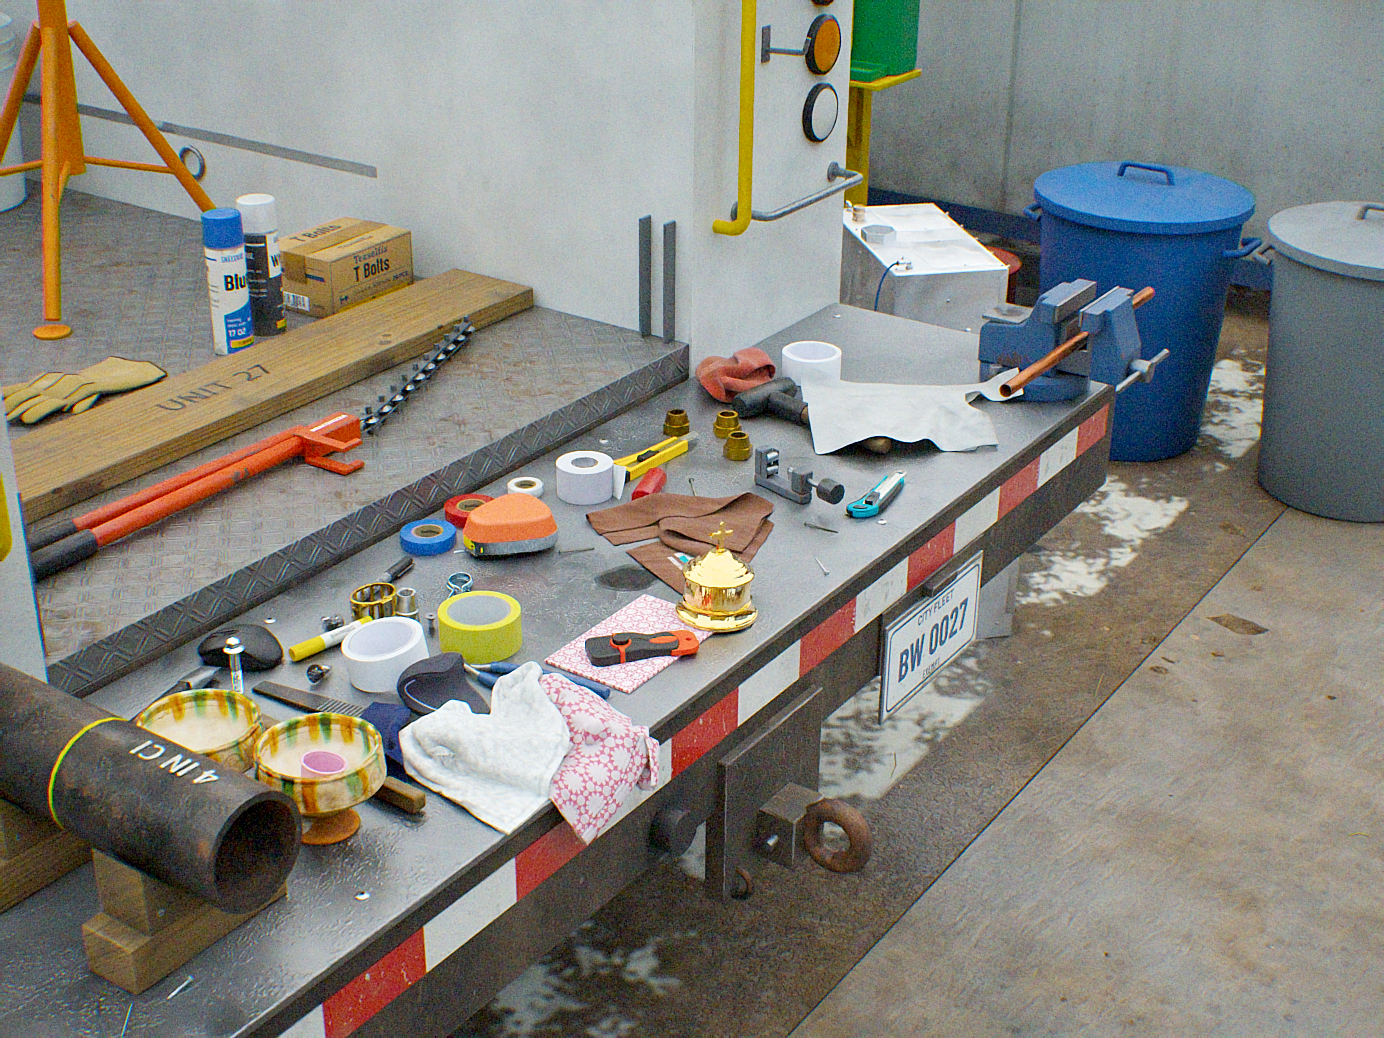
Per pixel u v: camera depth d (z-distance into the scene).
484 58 3.257
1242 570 4.388
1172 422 4.894
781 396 3.080
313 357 3.039
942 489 2.854
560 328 3.285
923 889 3.280
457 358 3.149
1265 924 3.201
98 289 3.439
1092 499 4.726
